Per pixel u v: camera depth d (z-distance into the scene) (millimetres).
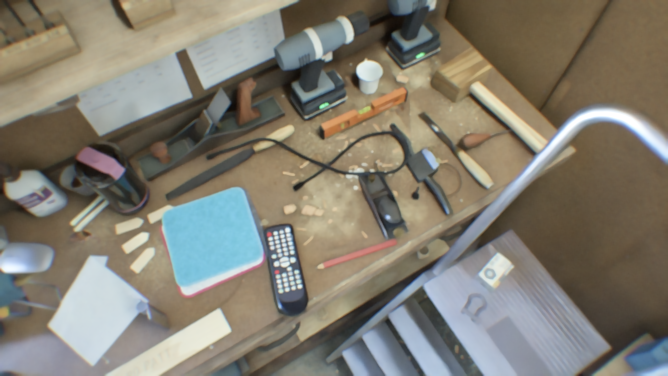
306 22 1039
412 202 984
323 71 1059
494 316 937
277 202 989
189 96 1024
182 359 836
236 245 936
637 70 869
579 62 978
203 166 1034
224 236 947
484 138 1033
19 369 837
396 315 1134
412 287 1025
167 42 641
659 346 1060
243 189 1002
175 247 937
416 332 1115
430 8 1056
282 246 921
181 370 833
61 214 983
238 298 893
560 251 1361
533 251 1491
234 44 977
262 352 1426
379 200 971
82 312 883
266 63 1076
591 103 1002
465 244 869
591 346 908
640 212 1025
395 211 918
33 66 614
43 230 966
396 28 1203
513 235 1019
